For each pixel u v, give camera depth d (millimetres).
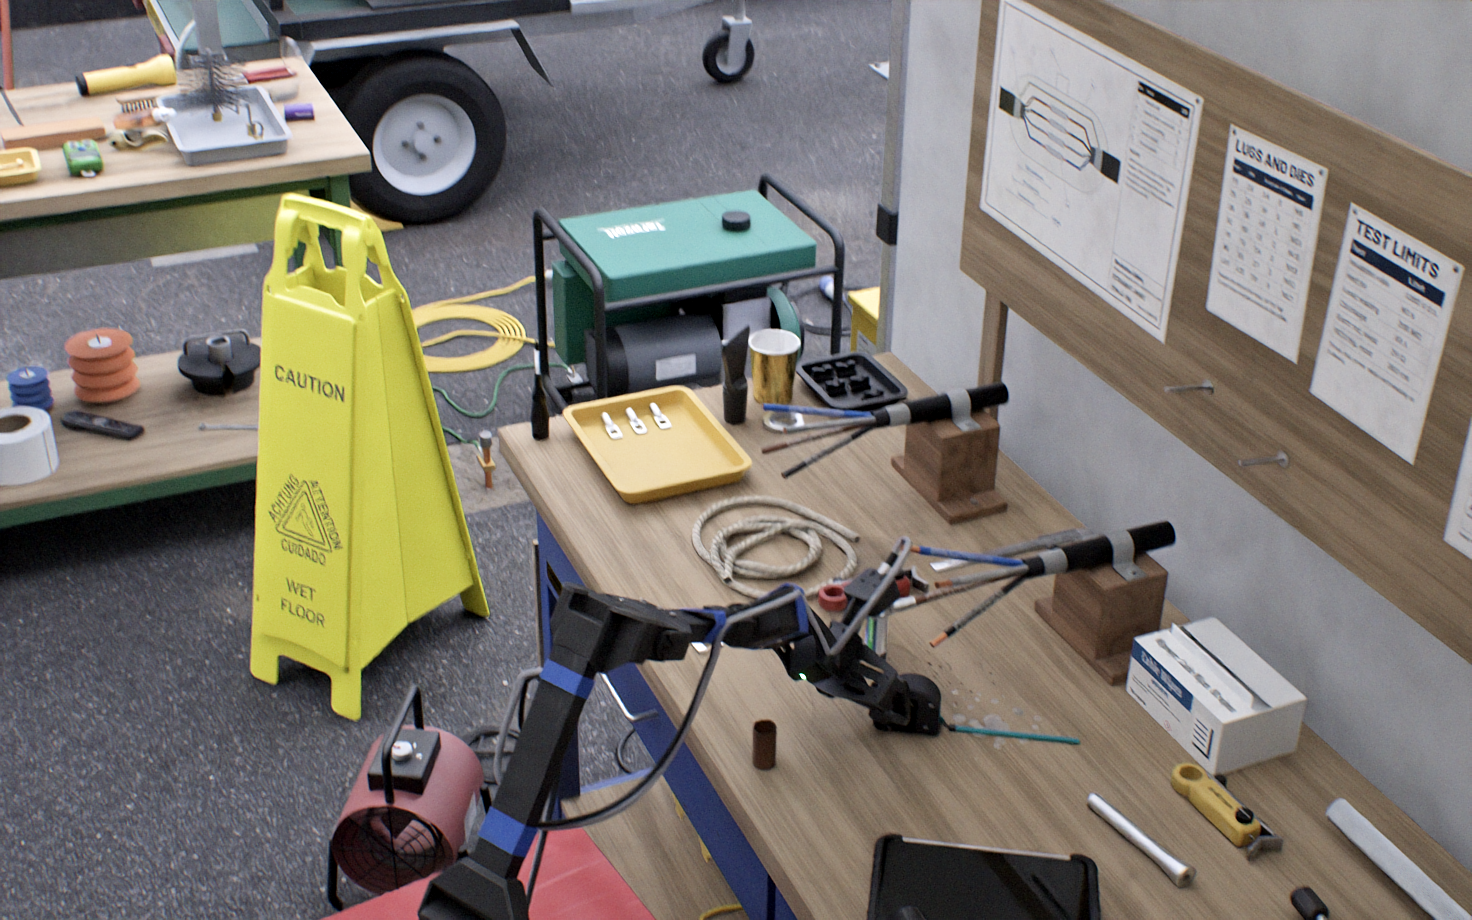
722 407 2676
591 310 4321
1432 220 1684
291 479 3308
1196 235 2021
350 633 3344
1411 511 1786
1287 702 1959
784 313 4320
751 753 1987
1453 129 1756
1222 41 2053
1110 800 1928
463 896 1572
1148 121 2062
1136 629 2124
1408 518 1791
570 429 2612
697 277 4096
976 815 1904
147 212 3558
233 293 5026
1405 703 1980
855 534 2357
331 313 3153
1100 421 2442
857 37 7167
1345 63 1877
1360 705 2051
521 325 4857
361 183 5305
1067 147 2226
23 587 3767
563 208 5593
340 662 3367
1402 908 1794
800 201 4318
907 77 2763
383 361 3230
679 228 4251
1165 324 2107
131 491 3751
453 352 4731
